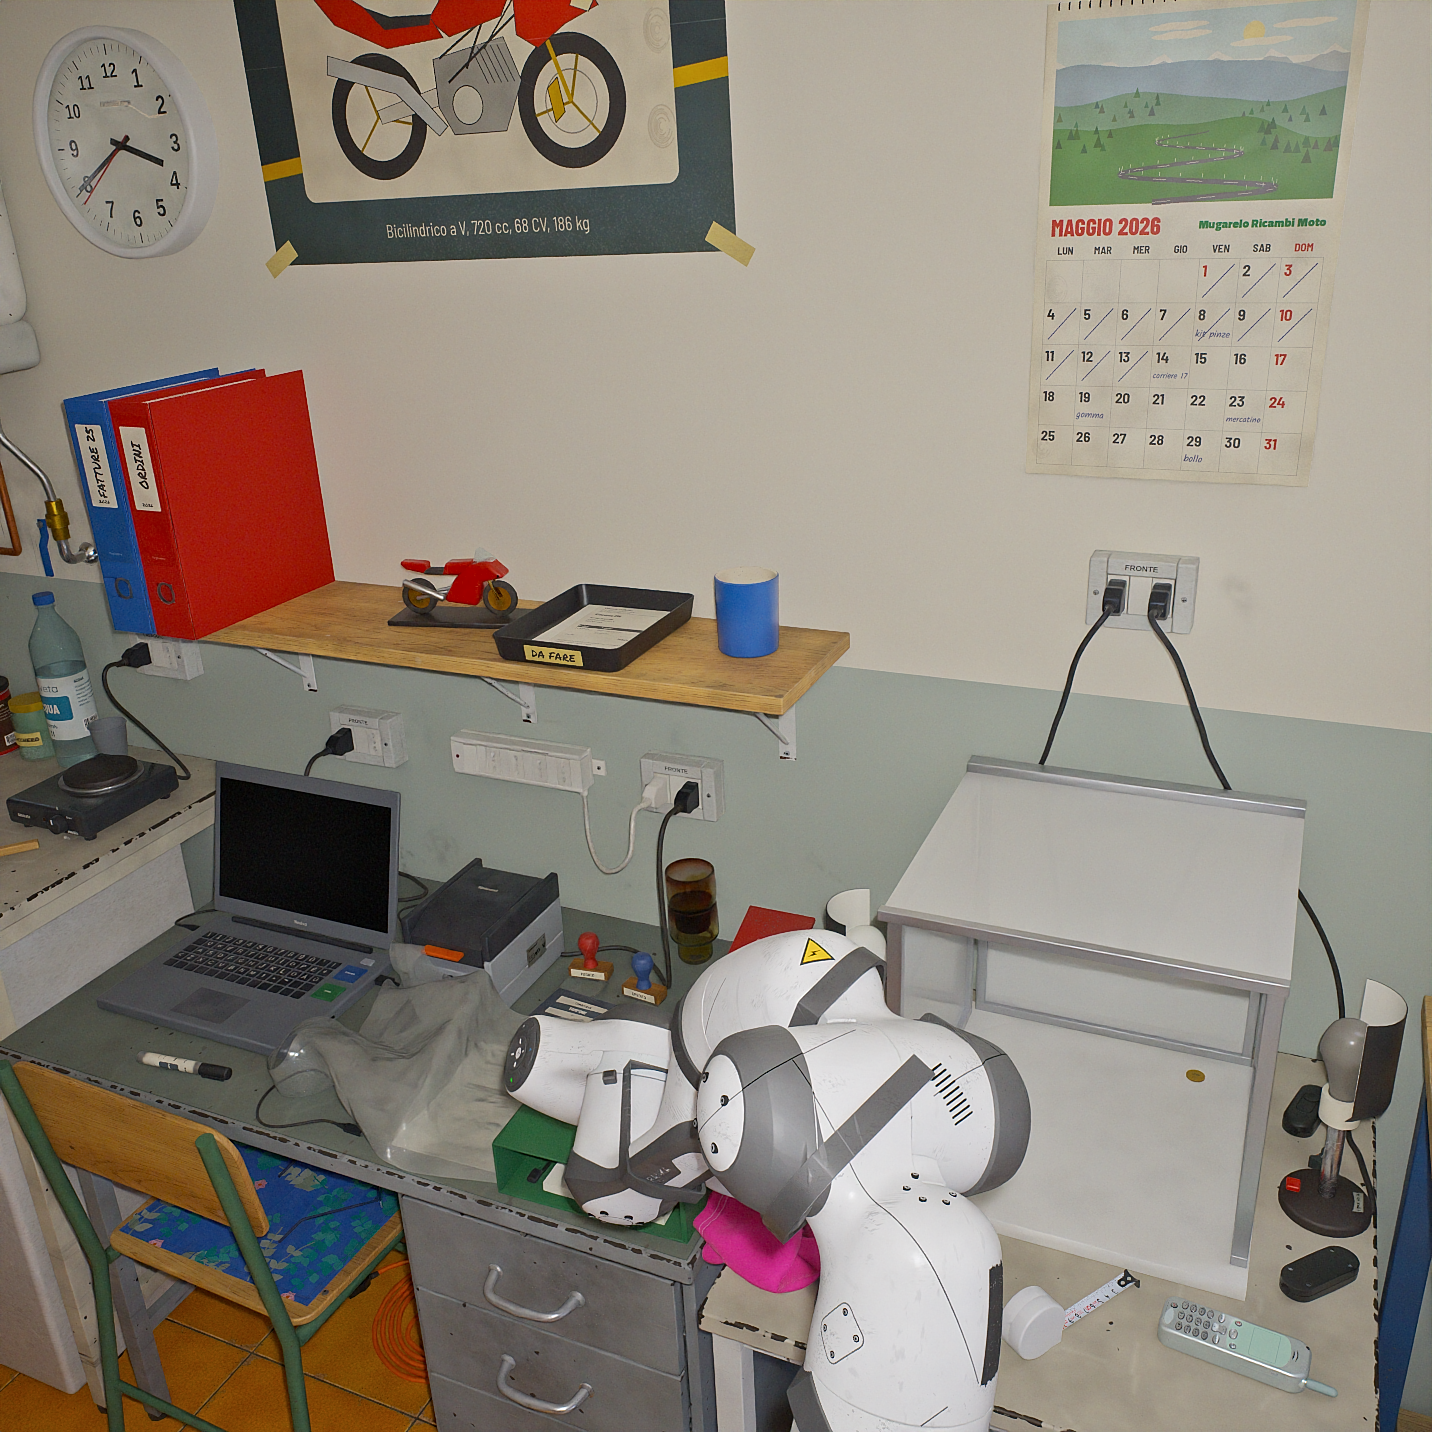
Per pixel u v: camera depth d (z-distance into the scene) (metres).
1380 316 1.343
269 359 1.936
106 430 1.716
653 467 1.743
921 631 1.673
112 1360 1.909
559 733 1.969
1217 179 1.348
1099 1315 1.311
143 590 1.798
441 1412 1.730
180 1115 1.673
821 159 1.512
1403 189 1.296
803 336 1.596
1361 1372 1.239
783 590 1.731
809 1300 1.344
